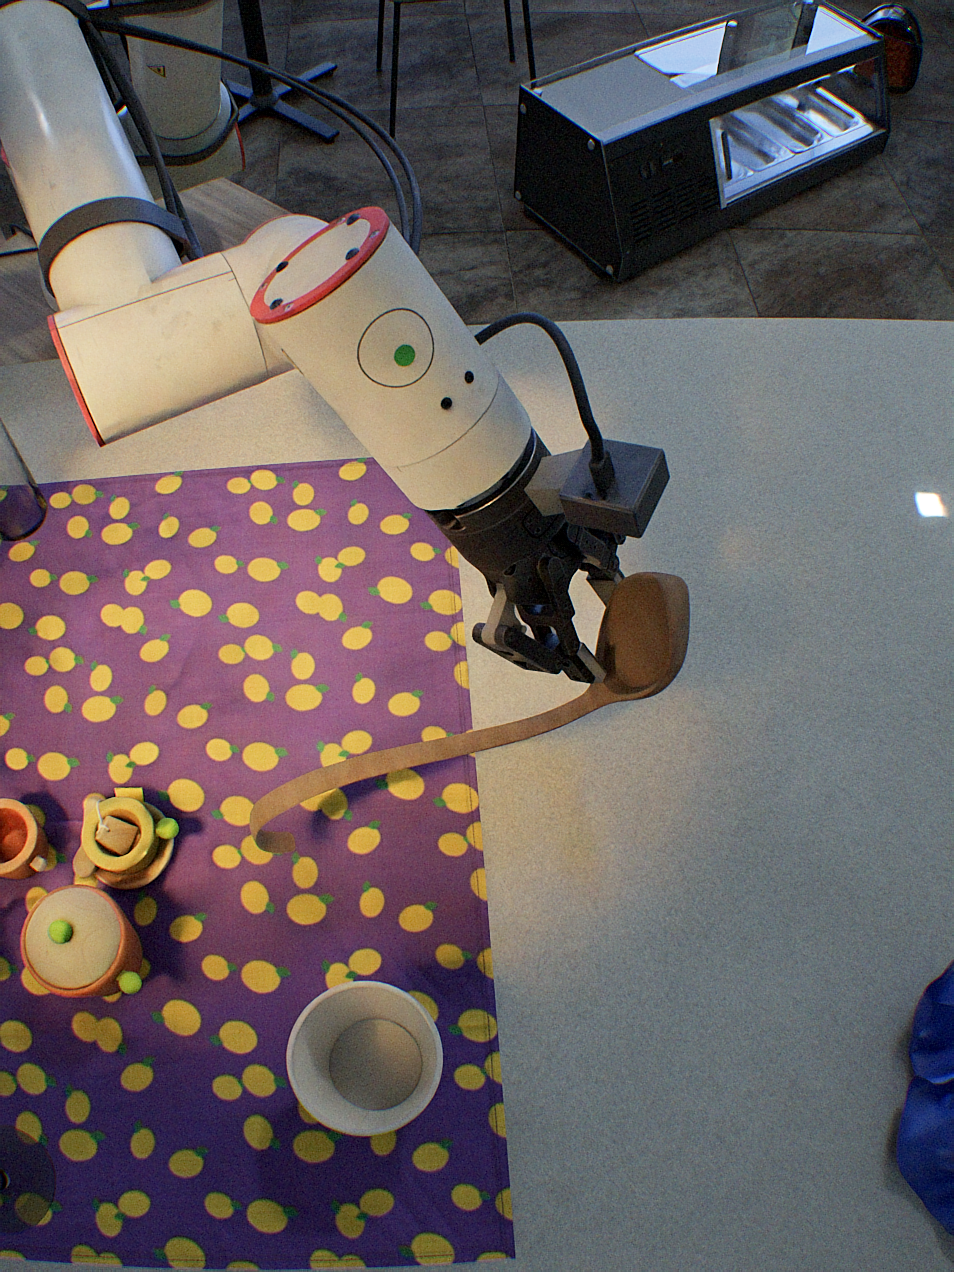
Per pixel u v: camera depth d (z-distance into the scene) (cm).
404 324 43.5
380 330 43.1
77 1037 62.2
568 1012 63.1
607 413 86.7
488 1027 62.7
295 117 262.5
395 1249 55.9
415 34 291.9
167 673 75.1
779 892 66.6
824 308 230.4
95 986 57.5
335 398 46.2
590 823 69.3
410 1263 55.4
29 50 53.6
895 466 84.0
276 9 302.9
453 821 69.4
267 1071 61.3
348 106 66.3
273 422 86.6
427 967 64.6
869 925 65.2
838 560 79.3
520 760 71.6
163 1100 60.3
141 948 63.9
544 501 50.4
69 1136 59.0
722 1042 61.8
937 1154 53.6
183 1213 56.8
